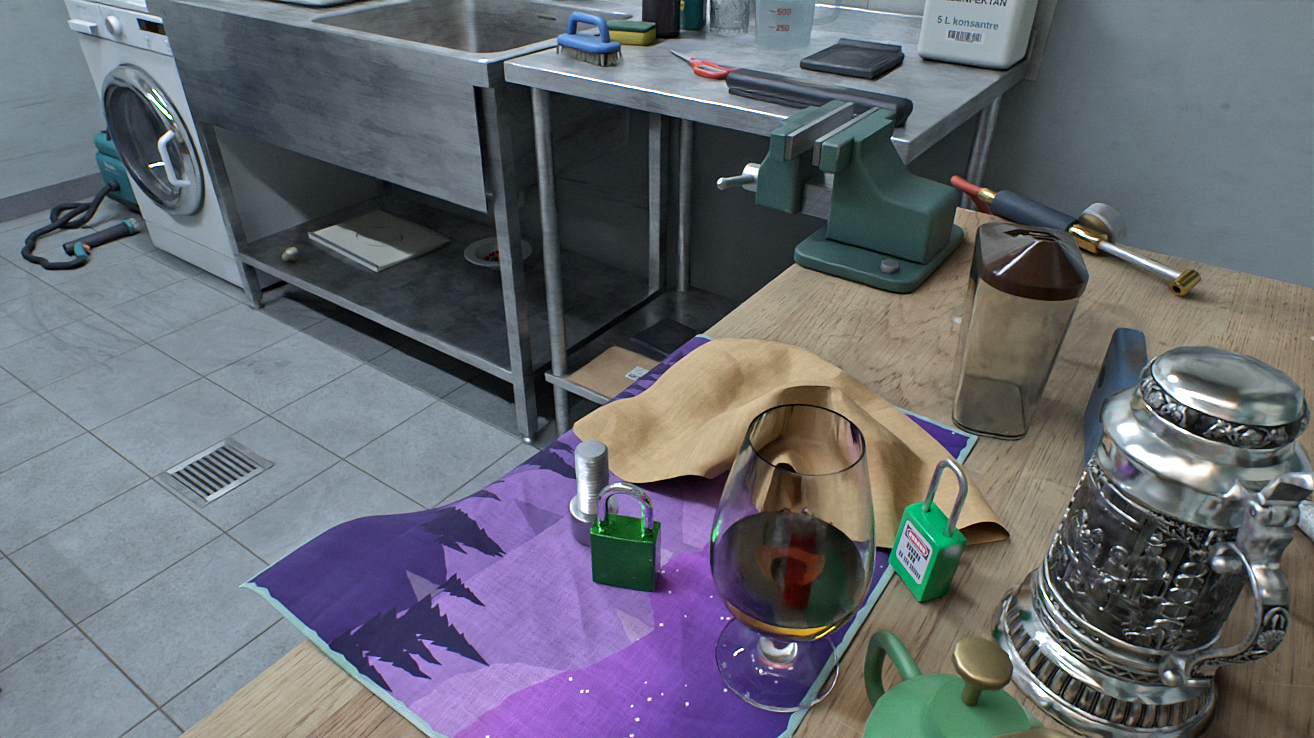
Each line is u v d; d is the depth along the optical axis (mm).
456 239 2513
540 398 2163
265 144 2483
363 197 2832
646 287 2257
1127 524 364
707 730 405
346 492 1854
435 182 1722
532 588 480
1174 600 365
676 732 404
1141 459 347
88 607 1578
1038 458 584
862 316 752
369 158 1819
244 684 1439
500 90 1540
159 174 2648
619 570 472
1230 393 332
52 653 1490
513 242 1706
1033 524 528
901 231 803
